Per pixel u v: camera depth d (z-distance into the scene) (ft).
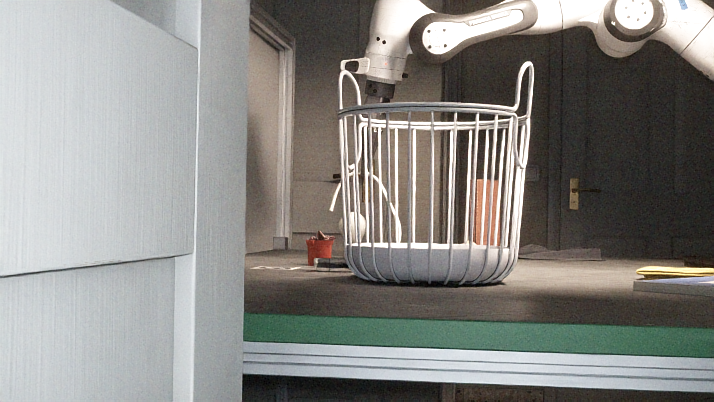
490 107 4.513
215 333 1.968
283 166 8.998
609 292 4.395
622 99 14.797
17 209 1.158
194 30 1.837
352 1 11.087
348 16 11.092
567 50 14.922
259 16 7.654
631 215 14.742
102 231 1.406
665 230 14.661
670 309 3.599
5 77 1.124
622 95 14.798
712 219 14.556
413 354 3.167
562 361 3.100
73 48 1.300
